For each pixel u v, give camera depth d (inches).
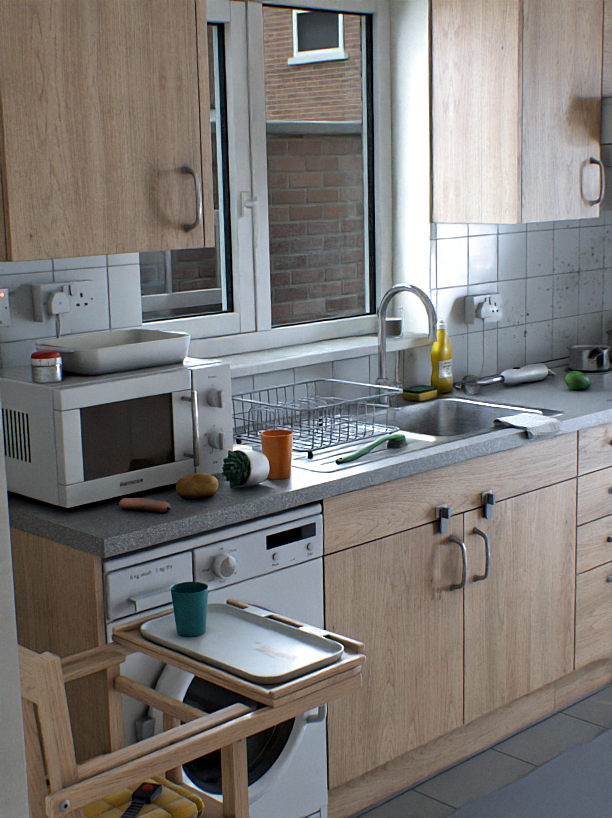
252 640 90.28
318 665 84.94
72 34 102.28
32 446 104.98
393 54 154.15
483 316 159.08
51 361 103.62
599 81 153.10
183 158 111.43
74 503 102.98
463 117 148.48
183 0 109.42
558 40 146.56
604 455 144.79
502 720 141.55
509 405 144.55
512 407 143.47
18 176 100.44
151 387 106.98
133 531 97.70
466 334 161.12
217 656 87.45
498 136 145.32
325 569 115.15
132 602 100.12
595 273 179.33
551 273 172.12
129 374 107.33
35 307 116.66
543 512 137.78
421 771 132.55
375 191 156.57
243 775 81.15
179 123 110.68
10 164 99.83
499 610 134.34
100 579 97.90
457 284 158.72
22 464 106.54
